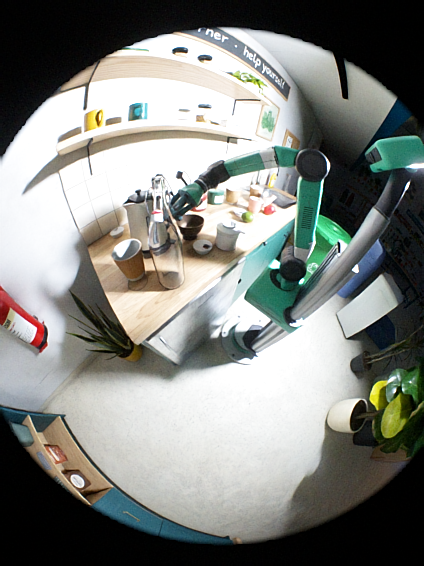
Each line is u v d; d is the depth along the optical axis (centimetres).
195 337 82.3
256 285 60.6
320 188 29.6
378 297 94.2
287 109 67.4
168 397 89.3
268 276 64.8
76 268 50.4
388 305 81.1
